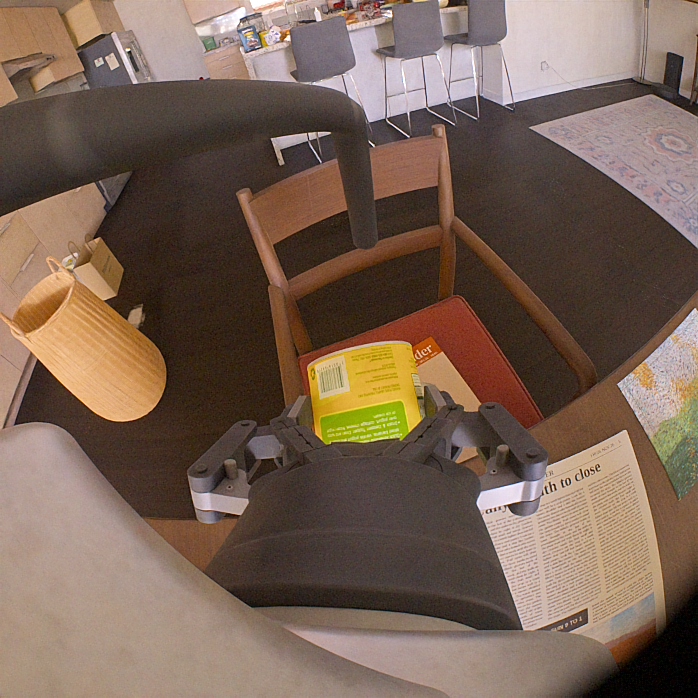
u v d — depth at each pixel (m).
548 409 0.666
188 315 1.555
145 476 0.935
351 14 2.123
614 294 0.790
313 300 1.388
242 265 1.728
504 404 0.436
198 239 2.067
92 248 1.953
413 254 1.392
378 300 1.270
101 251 1.871
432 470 0.060
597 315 0.781
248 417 1.047
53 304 1.072
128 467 0.975
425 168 0.540
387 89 2.509
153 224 2.449
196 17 4.317
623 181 1.128
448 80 2.465
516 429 0.087
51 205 2.109
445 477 0.058
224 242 1.948
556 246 1.089
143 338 1.187
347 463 0.065
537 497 0.059
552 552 0.108
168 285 1.792
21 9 2.269
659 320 0.597
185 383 1.239
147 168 3.650
